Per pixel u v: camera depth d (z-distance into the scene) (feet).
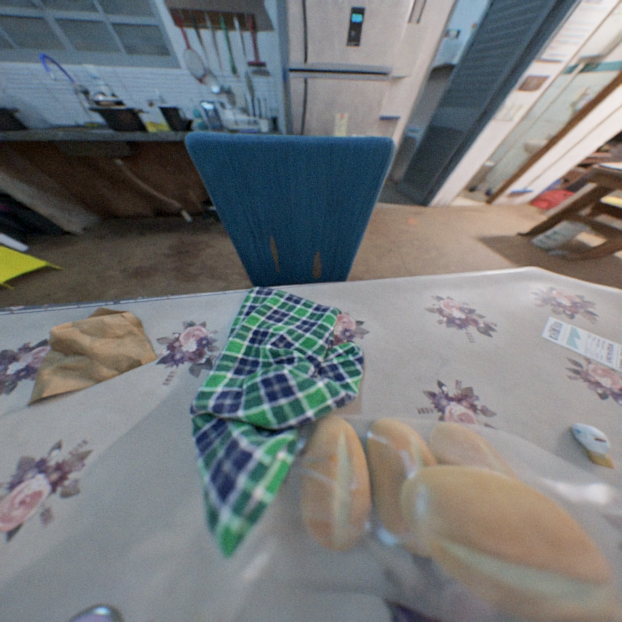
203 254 5.865
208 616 0.559
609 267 5.780
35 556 0.625
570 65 7.048
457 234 7.038
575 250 6.417
